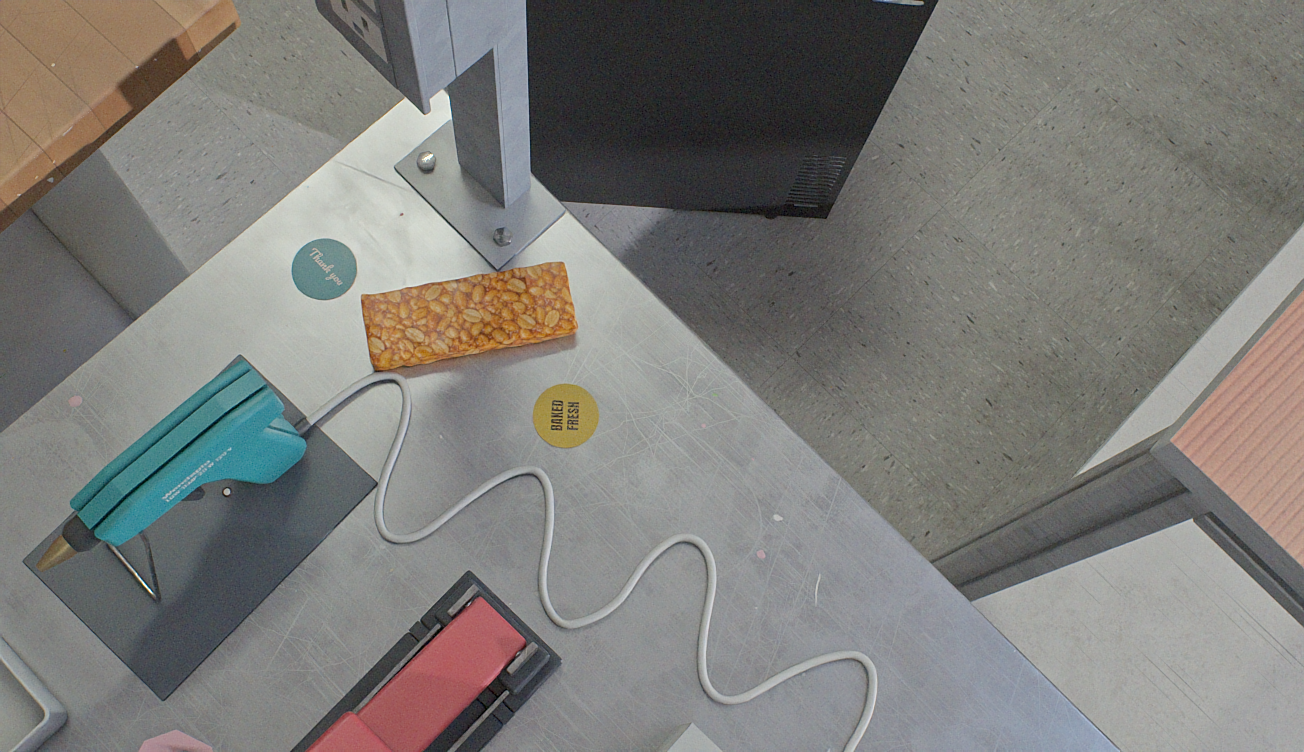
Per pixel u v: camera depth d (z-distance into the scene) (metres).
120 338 0.754
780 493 0.763
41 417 0.739
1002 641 0.751
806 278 1.767
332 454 0.745
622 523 0.751
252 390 0.636
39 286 1.011
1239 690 1.429
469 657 0.671
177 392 0.749
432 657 0.666
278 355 0.759
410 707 0.653
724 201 1.738
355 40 0.571
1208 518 0.880
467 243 0.787
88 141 0.789
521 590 0.736
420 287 0.763
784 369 1.731
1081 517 1.024
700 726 0.725
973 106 1.857
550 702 0.722
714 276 1.757
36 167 0.766
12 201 0.770
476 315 0.760
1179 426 0.835
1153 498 0.940
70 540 0.619
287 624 0.721
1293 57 1.923
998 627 1.426
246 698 0.709
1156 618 1.443
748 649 0.738
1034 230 1.814
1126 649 1.431
